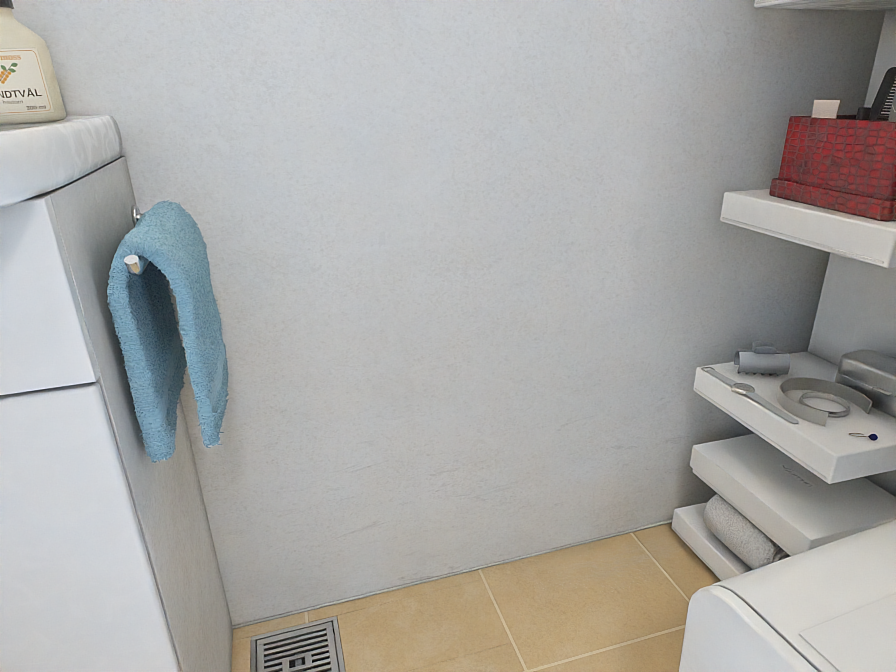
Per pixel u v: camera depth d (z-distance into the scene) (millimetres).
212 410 655
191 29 756
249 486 1002
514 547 1210
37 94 665
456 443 1084
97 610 624
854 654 598
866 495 1007
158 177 805
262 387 948
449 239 945
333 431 1009
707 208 1053
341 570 1114
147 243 574
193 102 785
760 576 704
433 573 1177
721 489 1088
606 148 962
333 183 868
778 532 971
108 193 677
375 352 979
